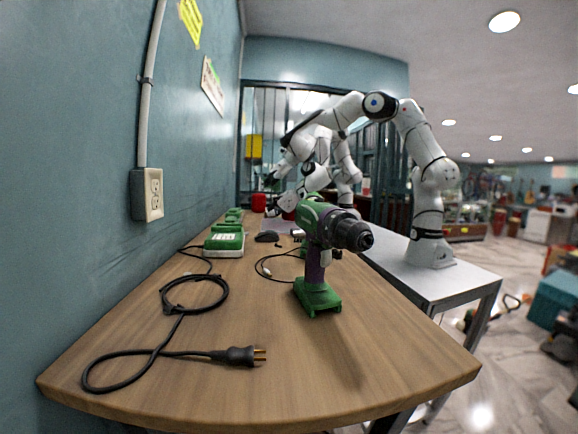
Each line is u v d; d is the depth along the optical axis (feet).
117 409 0.396
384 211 5.782
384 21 3.979
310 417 0.473
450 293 1.383
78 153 0.688
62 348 0.522
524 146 11.144
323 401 0.530
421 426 1.889
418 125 1.837
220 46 2.842
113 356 0.580
